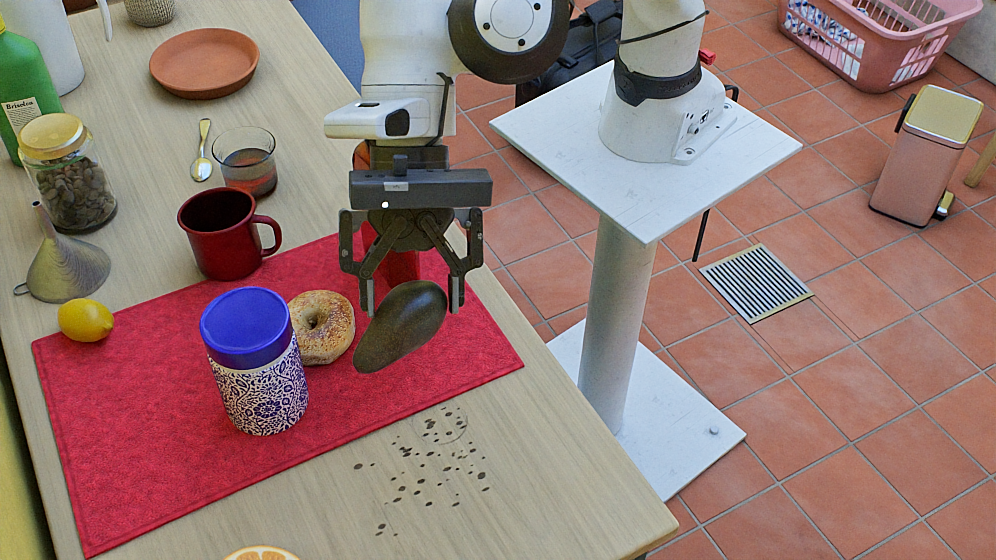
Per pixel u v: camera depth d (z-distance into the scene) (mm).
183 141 1293
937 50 2880
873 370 2122
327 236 1166
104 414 983
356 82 2514
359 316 1079
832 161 2615
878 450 1979
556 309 2230
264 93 1370
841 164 2607
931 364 2136
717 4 3160
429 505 922
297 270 1126
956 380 2107
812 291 2282
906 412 2048
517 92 2465
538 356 1050
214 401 996
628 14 1257
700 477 1928
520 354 1051
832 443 1989
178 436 966
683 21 1235
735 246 2383
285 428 969
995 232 2433
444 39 848
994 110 2787
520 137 1416
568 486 939
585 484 941
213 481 931
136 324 1066
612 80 1382
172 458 948
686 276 2310
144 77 1392
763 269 2327
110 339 1050
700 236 1758
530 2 750
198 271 1129
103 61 1418
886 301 2264
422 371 1028
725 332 2191
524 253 2354
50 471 941
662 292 2273
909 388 2090
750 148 1407
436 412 997
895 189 2400
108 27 1325
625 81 1314
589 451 967
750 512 1876
